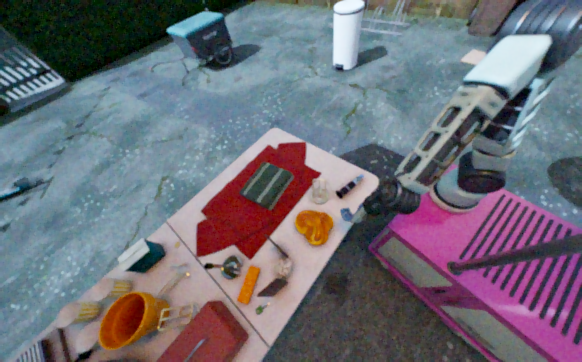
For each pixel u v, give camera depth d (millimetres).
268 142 1043
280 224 770
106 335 537
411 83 2325
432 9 3233
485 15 2521
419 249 754
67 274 1551
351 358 1053
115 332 556
